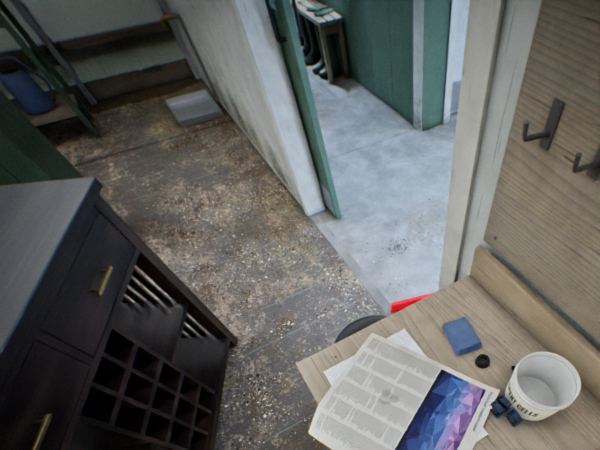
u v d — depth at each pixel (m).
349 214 2.313
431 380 0.672
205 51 2.465
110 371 1.046
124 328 1.349
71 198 0.936
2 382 0.698
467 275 0.896
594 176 0.446
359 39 2.927
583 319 0.597
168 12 2.946
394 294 1.950
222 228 2.261
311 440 1.527
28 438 0.732
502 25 0.467
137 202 2.414
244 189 2.473
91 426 0.919
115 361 1.013
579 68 0.397
